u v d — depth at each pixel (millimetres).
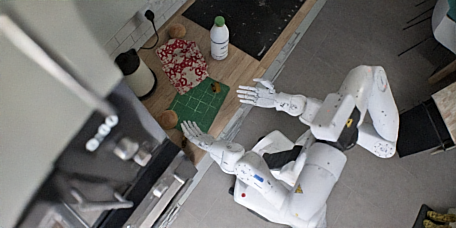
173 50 1256
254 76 1227
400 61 2321
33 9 148
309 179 597
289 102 958
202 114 1161
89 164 354
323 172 593
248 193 1561
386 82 724
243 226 1843
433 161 1985
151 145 543
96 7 503
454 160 1984
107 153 386
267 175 863
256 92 1071
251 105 1850
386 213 1852
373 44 2377
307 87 2209
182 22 1330
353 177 1956
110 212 552
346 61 2302
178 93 1193
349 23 2454
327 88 2208
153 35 1303
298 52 2324
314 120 615
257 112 2132
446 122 1366
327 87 2211
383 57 2330
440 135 1451
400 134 1872
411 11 2562
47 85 202
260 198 1551
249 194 1559
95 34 550
